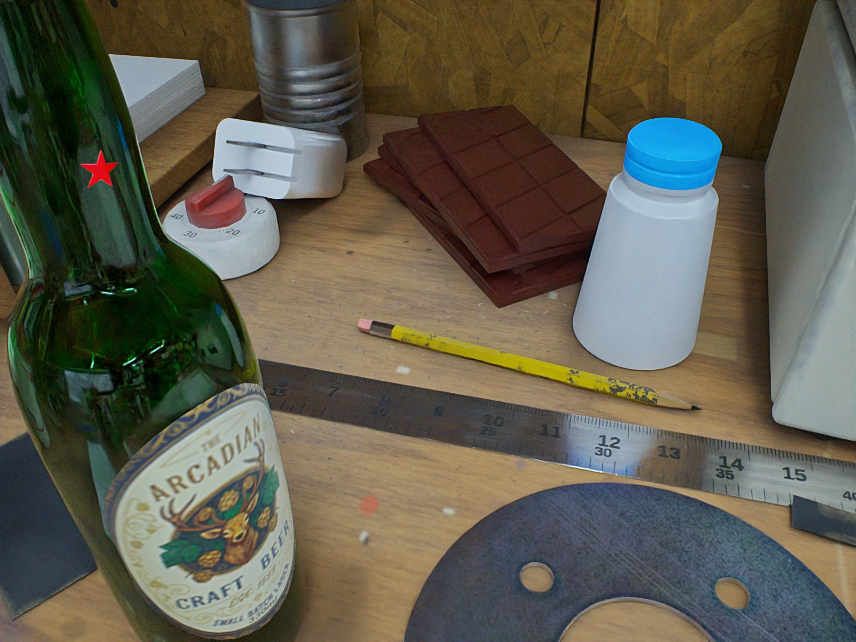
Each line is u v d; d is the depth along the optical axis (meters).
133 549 0.169
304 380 0.335
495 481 0.289
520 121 0.468
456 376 0.337
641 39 0.482
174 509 0.163
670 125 0.294
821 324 0.259
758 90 0.479
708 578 0.250
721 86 0.485
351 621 0.244
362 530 0.272
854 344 0.258
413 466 0.296
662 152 0.280
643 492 0.280
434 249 0.420
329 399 0.325
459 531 0.271
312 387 0.332
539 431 0.308
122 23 0.601
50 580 0.256
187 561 0.175
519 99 0.536
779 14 0.446
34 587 0.254
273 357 0.350
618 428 0.309
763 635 0.234
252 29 0.454
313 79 0.460
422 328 0.365
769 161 0.446
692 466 0.292
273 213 0.411
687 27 0.468
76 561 0.262
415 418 0.316
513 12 0.497
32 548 0.267
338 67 0.463
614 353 0.336
